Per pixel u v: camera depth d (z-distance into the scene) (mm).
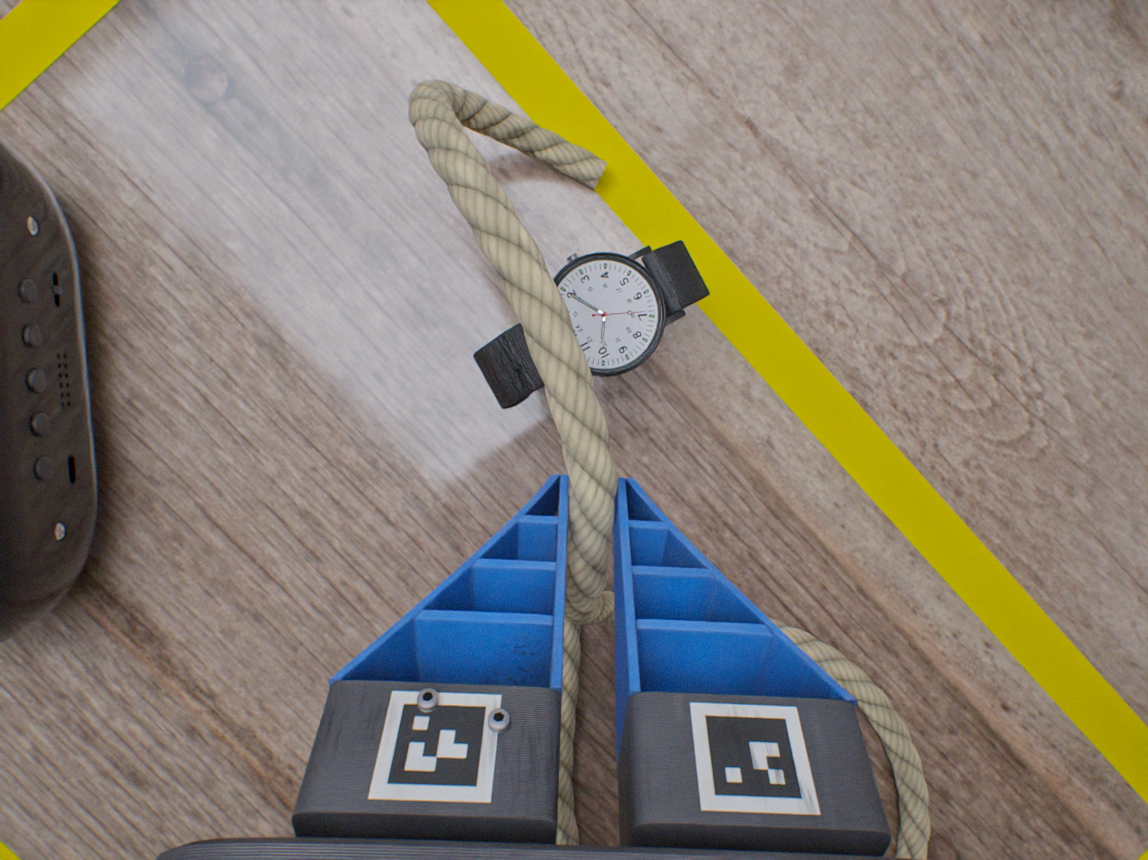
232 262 290
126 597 293
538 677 161
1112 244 316
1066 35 310
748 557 310
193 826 299
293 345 293
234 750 298
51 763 294
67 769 294
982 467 316
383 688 136
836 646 315
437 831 123
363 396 296
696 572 166
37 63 281
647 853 111
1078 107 312
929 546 316
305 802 121
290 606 298
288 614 298
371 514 298
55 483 248
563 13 295
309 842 109
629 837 127
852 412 311
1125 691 325
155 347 289
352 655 300
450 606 162
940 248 310
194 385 291
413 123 199
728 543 309
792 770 129
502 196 176
